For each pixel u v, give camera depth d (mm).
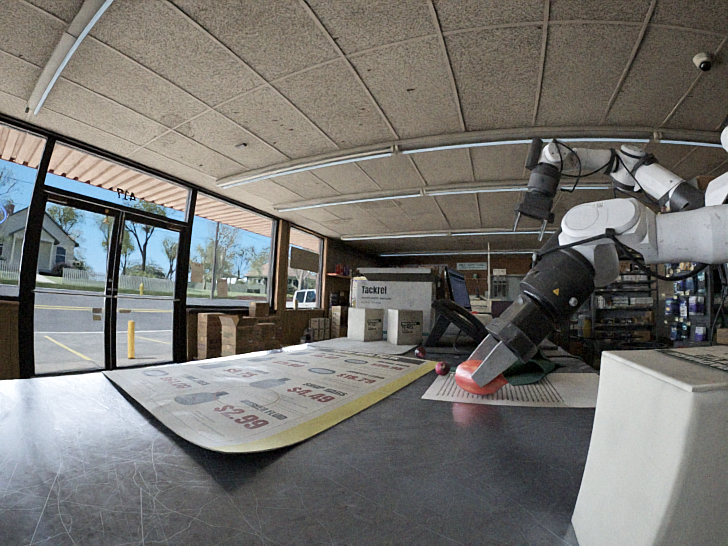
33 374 1919
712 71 970
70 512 94
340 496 168
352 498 167
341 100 2136
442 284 1984
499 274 9160
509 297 9137
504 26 1272
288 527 133
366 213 5221
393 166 3300
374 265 10082
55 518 84
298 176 3664
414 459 221
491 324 424
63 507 95
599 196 3479
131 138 2444
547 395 366
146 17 1136
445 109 2169
